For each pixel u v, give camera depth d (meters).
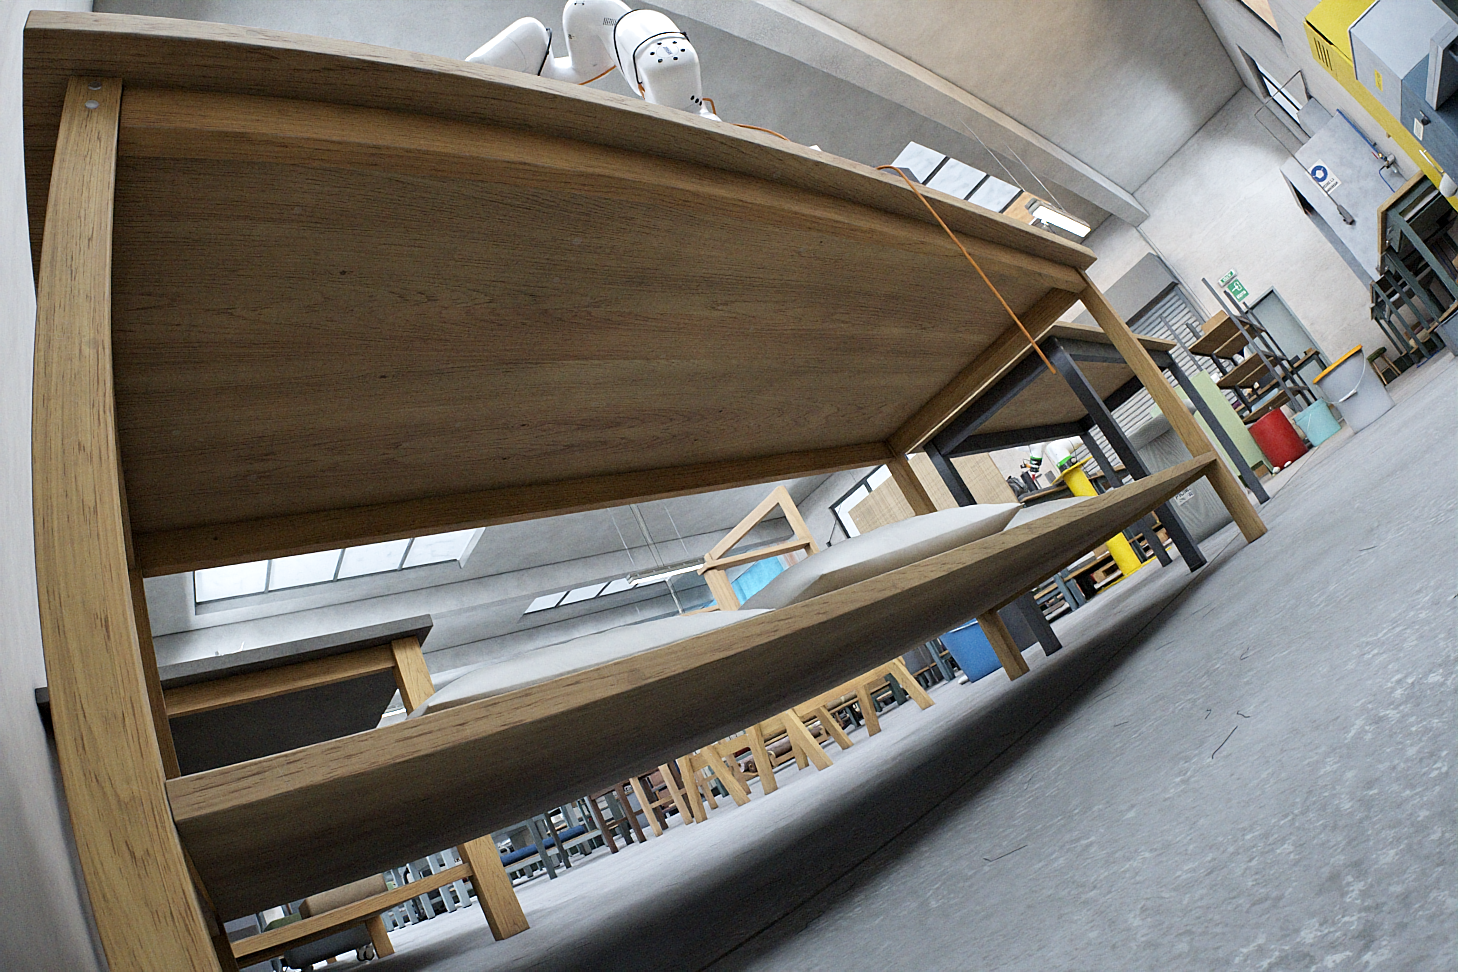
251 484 0.994
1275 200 8.880
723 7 4.401
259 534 1.060
